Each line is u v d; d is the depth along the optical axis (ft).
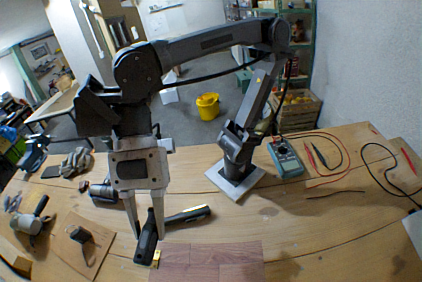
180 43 0.712
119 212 1.586
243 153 1.239
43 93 13.322
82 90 0.632
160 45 0.690
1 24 4.829
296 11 3.691
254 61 0.856
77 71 5.933
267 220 1.182
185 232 1.295
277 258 0.910
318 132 1.719
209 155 1.953
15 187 2.223
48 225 1.535
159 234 0.730
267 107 5.833
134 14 8.788
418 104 1.146
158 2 13.148
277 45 0.846
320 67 4.240
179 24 14.323
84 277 1.032
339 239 0.801
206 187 1.621
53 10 4.362
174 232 1.315
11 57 10.171
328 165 1.353
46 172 2.349
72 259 1.171
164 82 8.838
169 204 1.560
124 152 0.790
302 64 5.365
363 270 0.522
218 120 7.147
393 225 0.602
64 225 1.509
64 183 2.094
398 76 1.492
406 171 0.817
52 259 1.173
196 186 1.659
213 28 0.787
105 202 1.720
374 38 1.846
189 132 6.981
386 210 0.725
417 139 1.193
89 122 0.699
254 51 1.083
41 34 12.569
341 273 0.600
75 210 1.684
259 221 1.199
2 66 9.375
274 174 1.511
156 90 0.739
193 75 11.991
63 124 11.133
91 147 7.818
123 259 1.170
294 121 5.047
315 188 1.234
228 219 1.297
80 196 1.851
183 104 8.939
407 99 1.367
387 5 1.246
